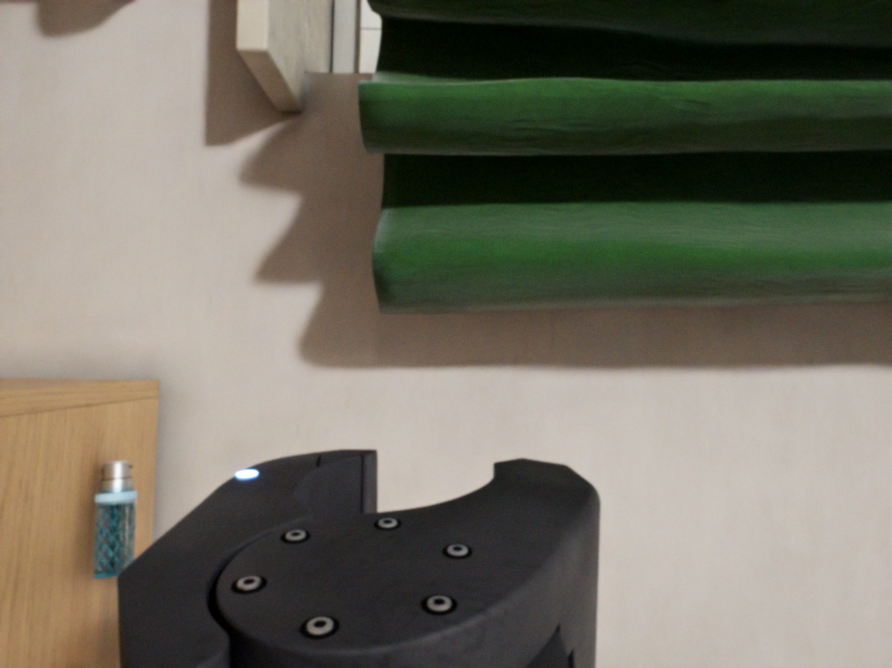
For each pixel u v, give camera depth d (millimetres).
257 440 662
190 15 697
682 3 437
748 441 660
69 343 670
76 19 697
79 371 668
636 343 668
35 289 675
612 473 658
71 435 496
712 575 650
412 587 89
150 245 678
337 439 662
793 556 651
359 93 418
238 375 667
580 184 540
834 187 541
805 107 424
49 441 469
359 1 843
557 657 94
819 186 542
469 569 94
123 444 575
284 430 662
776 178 546
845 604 647
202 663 71
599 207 525
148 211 681
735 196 535
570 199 533
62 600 487
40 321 672
